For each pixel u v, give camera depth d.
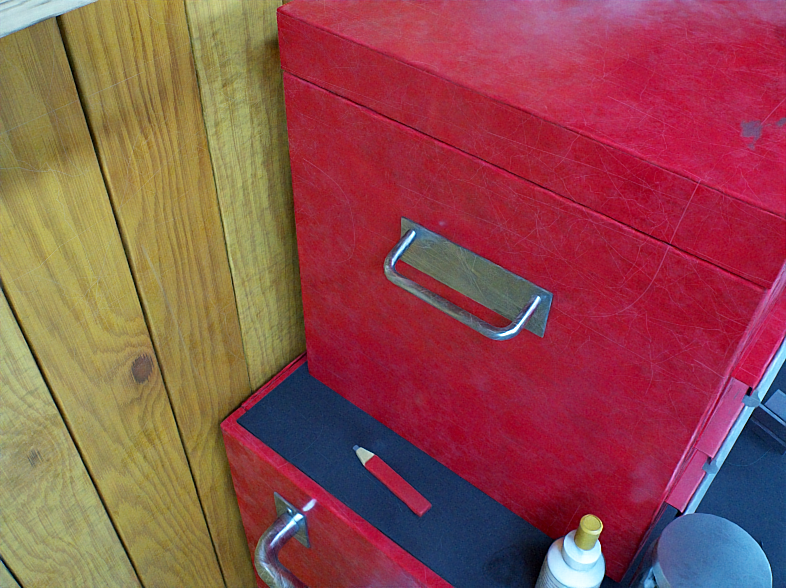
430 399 0.633
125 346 0.603
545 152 0.419
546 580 0.550
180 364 0.668
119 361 0.606
